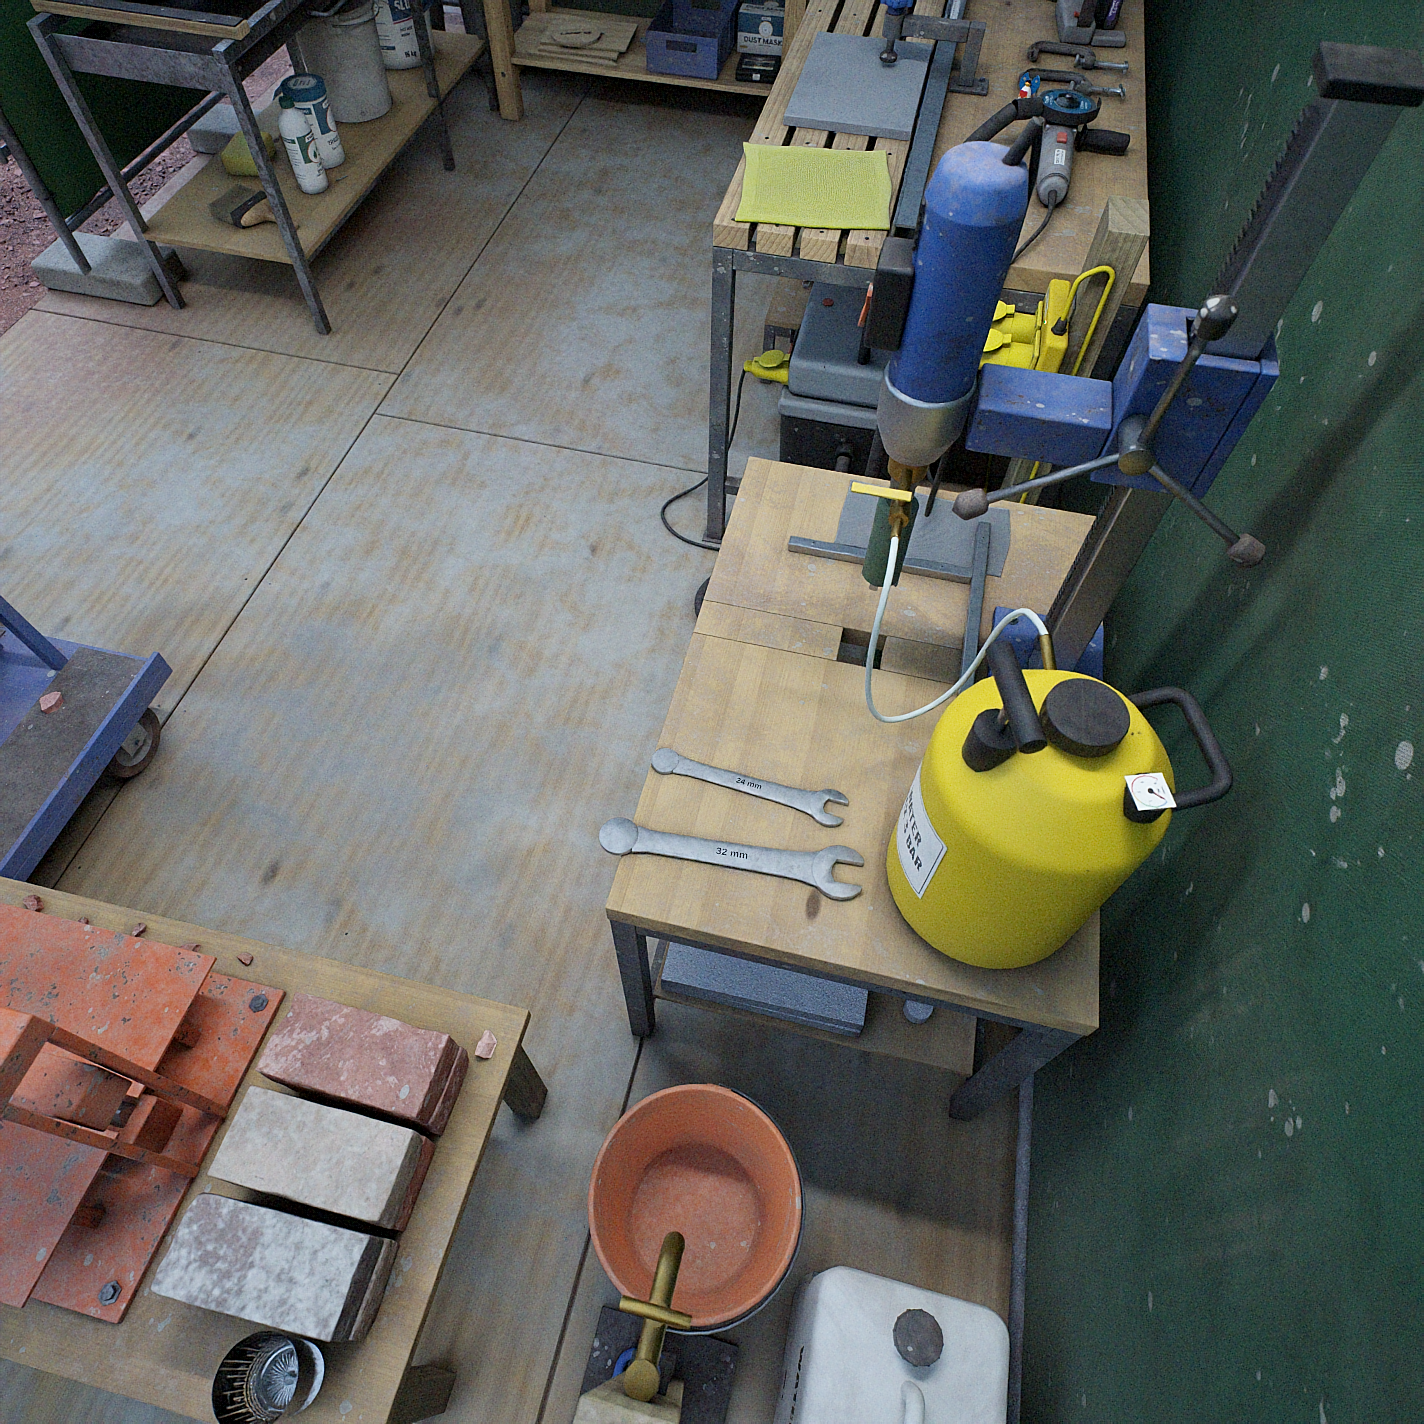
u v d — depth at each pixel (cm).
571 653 220.0
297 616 225.3
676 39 327.2
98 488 248.5
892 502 107.9
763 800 128.7
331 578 232.1
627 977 143.1
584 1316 147.9
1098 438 99.5
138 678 184.8
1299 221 79.8
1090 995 114.3
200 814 195.8
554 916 184.1
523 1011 131.5
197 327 287.2
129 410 265.8
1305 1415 72.1
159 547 237.2
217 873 188.5
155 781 200.0
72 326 286.7
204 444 258.4
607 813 196.8
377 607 227.1
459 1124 123.4
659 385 274.6
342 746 205.3
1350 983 77.2
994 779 91.3
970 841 94.1
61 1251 114.2
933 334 93.7
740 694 138.5
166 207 280.0
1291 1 144.0
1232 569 119.0
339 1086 113.6
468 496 248.4
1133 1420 98.3
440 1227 116.9
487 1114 124.1
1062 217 174.2
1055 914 98.8
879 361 204.7
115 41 247.1
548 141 352.3
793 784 130.1
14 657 191.5
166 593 228.9
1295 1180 79.1
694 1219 154.9
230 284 299.7
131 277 286.4
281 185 287.7
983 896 99.5
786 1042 171.3
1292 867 90.0
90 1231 115.4
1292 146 77.1
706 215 325.4
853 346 207.6
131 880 187.6
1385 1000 72.5
